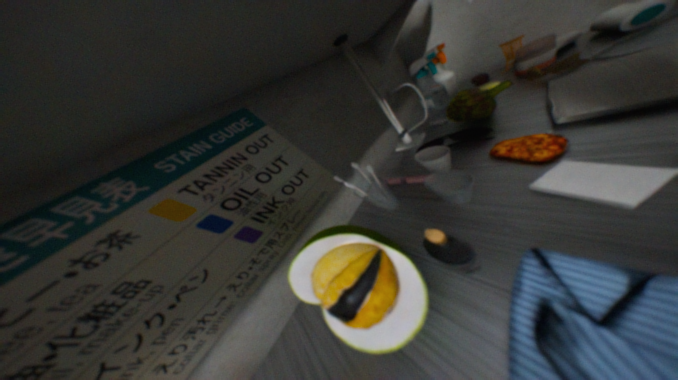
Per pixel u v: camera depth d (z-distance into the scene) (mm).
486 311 132
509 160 227
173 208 167
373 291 122
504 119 299
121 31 75
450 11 440
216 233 190
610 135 180
